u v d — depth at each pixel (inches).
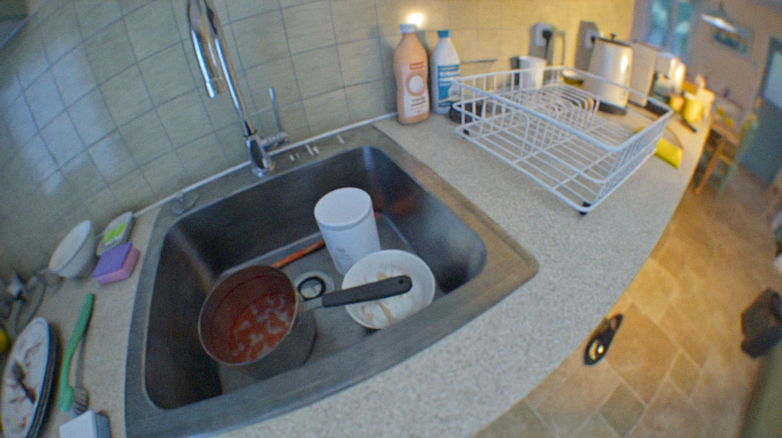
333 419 7.18
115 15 8.94
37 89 6.92
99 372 7.05
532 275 10.65
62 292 10.78
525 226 13.01
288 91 19.78
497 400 7.18
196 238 17.94
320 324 16.86
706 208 54.43
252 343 15.58
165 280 13.24
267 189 19.26
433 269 18.86
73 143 11.27
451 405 7.30
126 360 7.87
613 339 36.06
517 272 10.87
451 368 8.30
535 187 15.33
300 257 21.60
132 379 7.25
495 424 30.47
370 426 6.98
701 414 18.21
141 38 11.23
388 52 21.75
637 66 24.28
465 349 8.77
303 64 19.06
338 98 22.26
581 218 12.93
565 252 11.41
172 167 17.83
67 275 10.15
